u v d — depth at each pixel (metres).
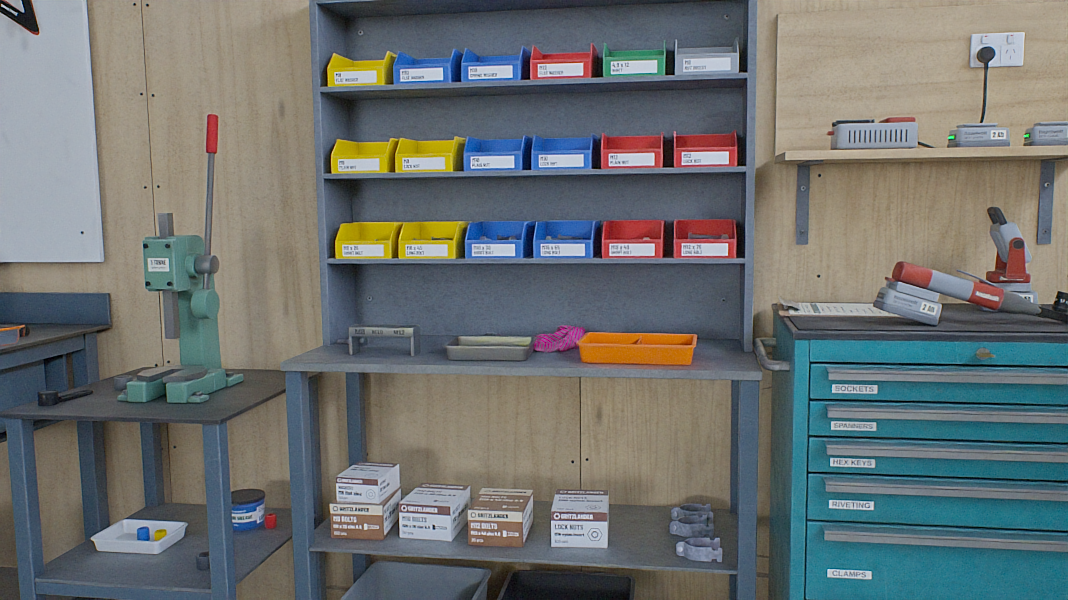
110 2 2.463
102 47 2.482
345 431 2.494
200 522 2.408
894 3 2.140
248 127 2.439
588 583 2.323
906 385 1.754
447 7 2.229
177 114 2.468
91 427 2.532
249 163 2.450
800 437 1.797
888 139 1.995
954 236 2.177
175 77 2.456
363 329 2.106
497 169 2.138
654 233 2.266
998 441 1.879
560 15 2.258
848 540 1.773
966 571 1.776
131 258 2.540
